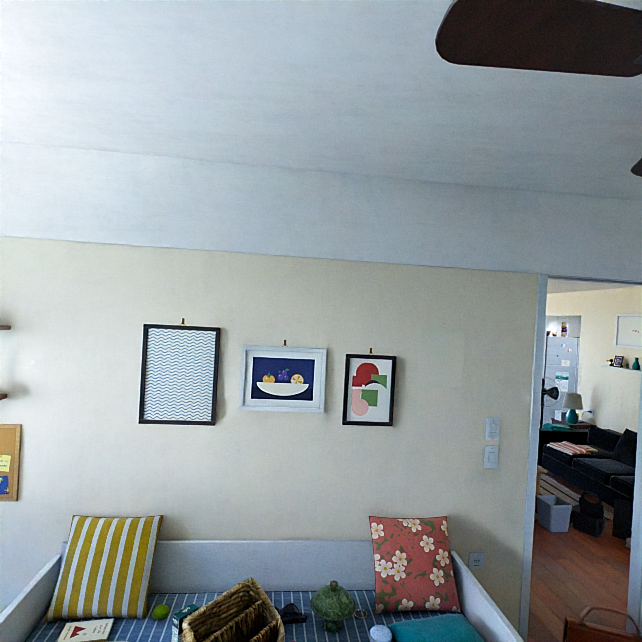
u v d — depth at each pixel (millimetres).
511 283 2226
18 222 1948
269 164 2047
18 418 1968
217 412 2067
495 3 541
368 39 1101
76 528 1916
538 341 2237
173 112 1565
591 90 1277
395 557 1985
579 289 5946
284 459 2106
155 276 2028
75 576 1799
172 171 2021
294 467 2112
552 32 580
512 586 2246
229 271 2066
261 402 2078
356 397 2130
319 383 2109
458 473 2206
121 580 1814
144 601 1823
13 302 1960
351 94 1373
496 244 2203
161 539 2045
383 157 1883
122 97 1474
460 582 2044
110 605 1775
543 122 1489
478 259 2193
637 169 1061
